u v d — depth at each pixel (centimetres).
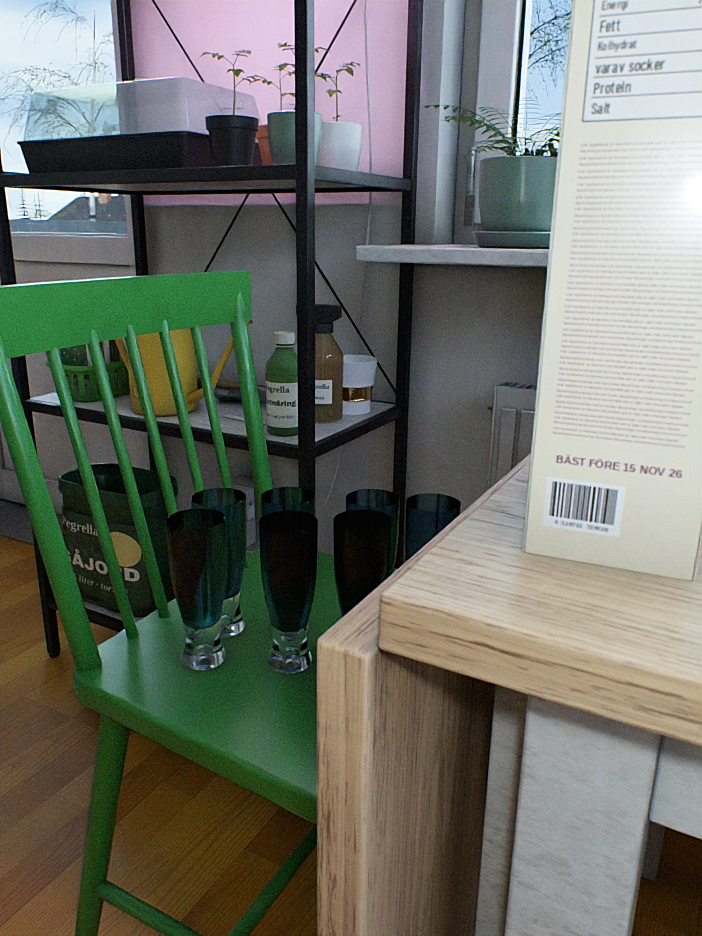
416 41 121.2
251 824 114.3
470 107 131.8
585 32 26.5
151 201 160.5
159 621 84.0
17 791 120.4
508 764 42.2
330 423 126.4
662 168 26.7
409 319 135.3
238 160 110.7
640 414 29.3
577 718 31.8
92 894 82.6
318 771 33.2
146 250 162.5
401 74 127.2
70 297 75.0
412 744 36.5
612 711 25.5
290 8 133.9
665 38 25.6
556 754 32.7
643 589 29.5
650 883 104.7
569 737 32.2
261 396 141.4
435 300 134.8
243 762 62.2
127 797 119.4
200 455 172.7
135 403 130.1
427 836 41.2
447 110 128.4
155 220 161.3
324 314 122.8
